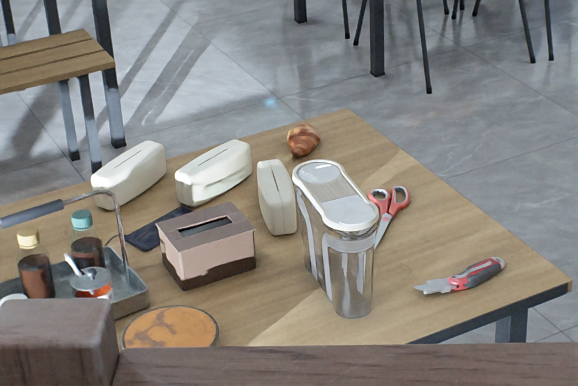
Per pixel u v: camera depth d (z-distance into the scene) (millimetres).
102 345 351
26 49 3649
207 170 2185
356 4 5010
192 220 2008
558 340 3009
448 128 4017
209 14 4987
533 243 3394
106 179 2170
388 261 2021
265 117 4148
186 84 4407
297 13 4840
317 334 1856
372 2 4250
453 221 2120
